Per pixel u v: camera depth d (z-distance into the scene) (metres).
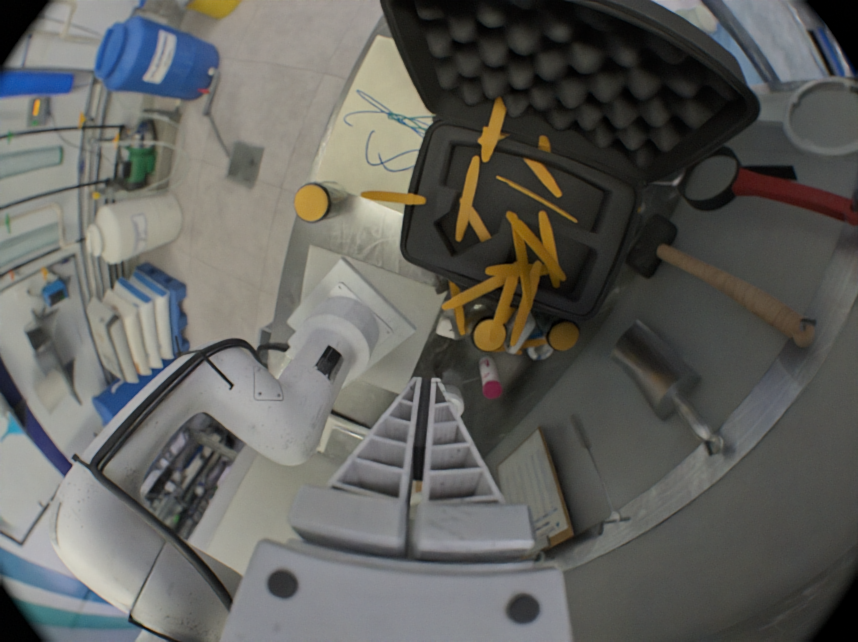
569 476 0.393
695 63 0.084
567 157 0.274
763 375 0.157
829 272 0.087
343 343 0.391
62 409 0.795
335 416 0.622
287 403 0.257
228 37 0.717
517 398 0.572
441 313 0.487
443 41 0.174
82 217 0.733
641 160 0.221
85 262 0.863
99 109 0.508
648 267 0.340
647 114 0.155
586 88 0.174
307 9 0.694
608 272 0.321
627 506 0.261
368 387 0.580
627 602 0.173
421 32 0.172
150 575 0.071
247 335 1.583
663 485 0.229
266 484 0.583
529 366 0.530
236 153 1.055
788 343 0.133
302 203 0.329
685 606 0.112
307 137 1.035
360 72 0.302
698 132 0.139
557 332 0.397
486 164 0.341
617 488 0.295
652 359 0.283
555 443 0.468
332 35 0.783
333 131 0.349
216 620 0.082
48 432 0.646
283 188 1.153
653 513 0.221
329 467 0.719
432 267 0.380
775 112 0.111
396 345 0.501
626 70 0.132
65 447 0.792
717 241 0.259
